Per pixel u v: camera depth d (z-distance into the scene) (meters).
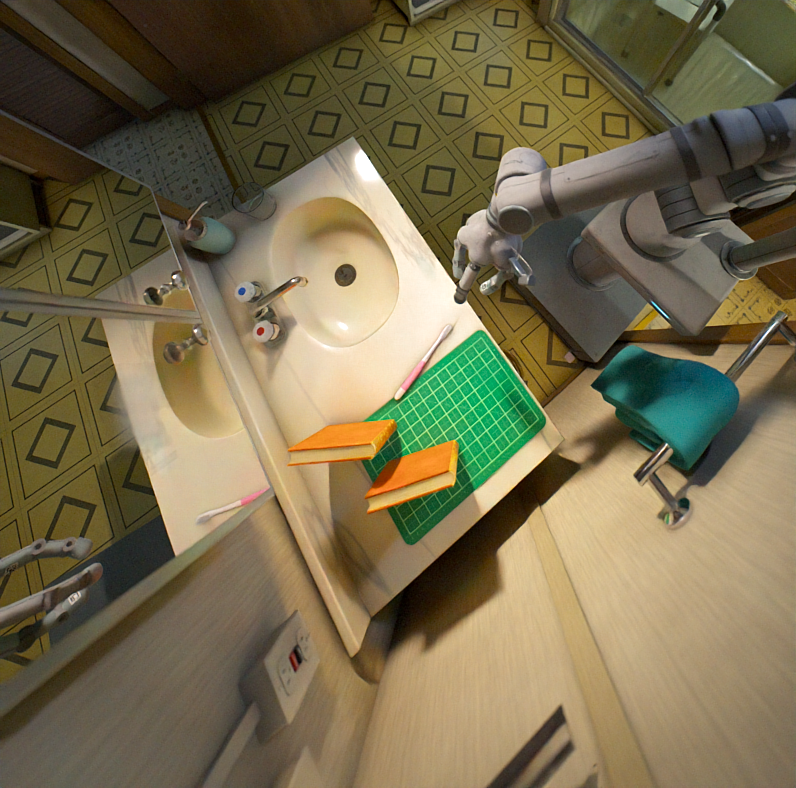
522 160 0.650
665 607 0.423
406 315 0.955
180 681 0.396
